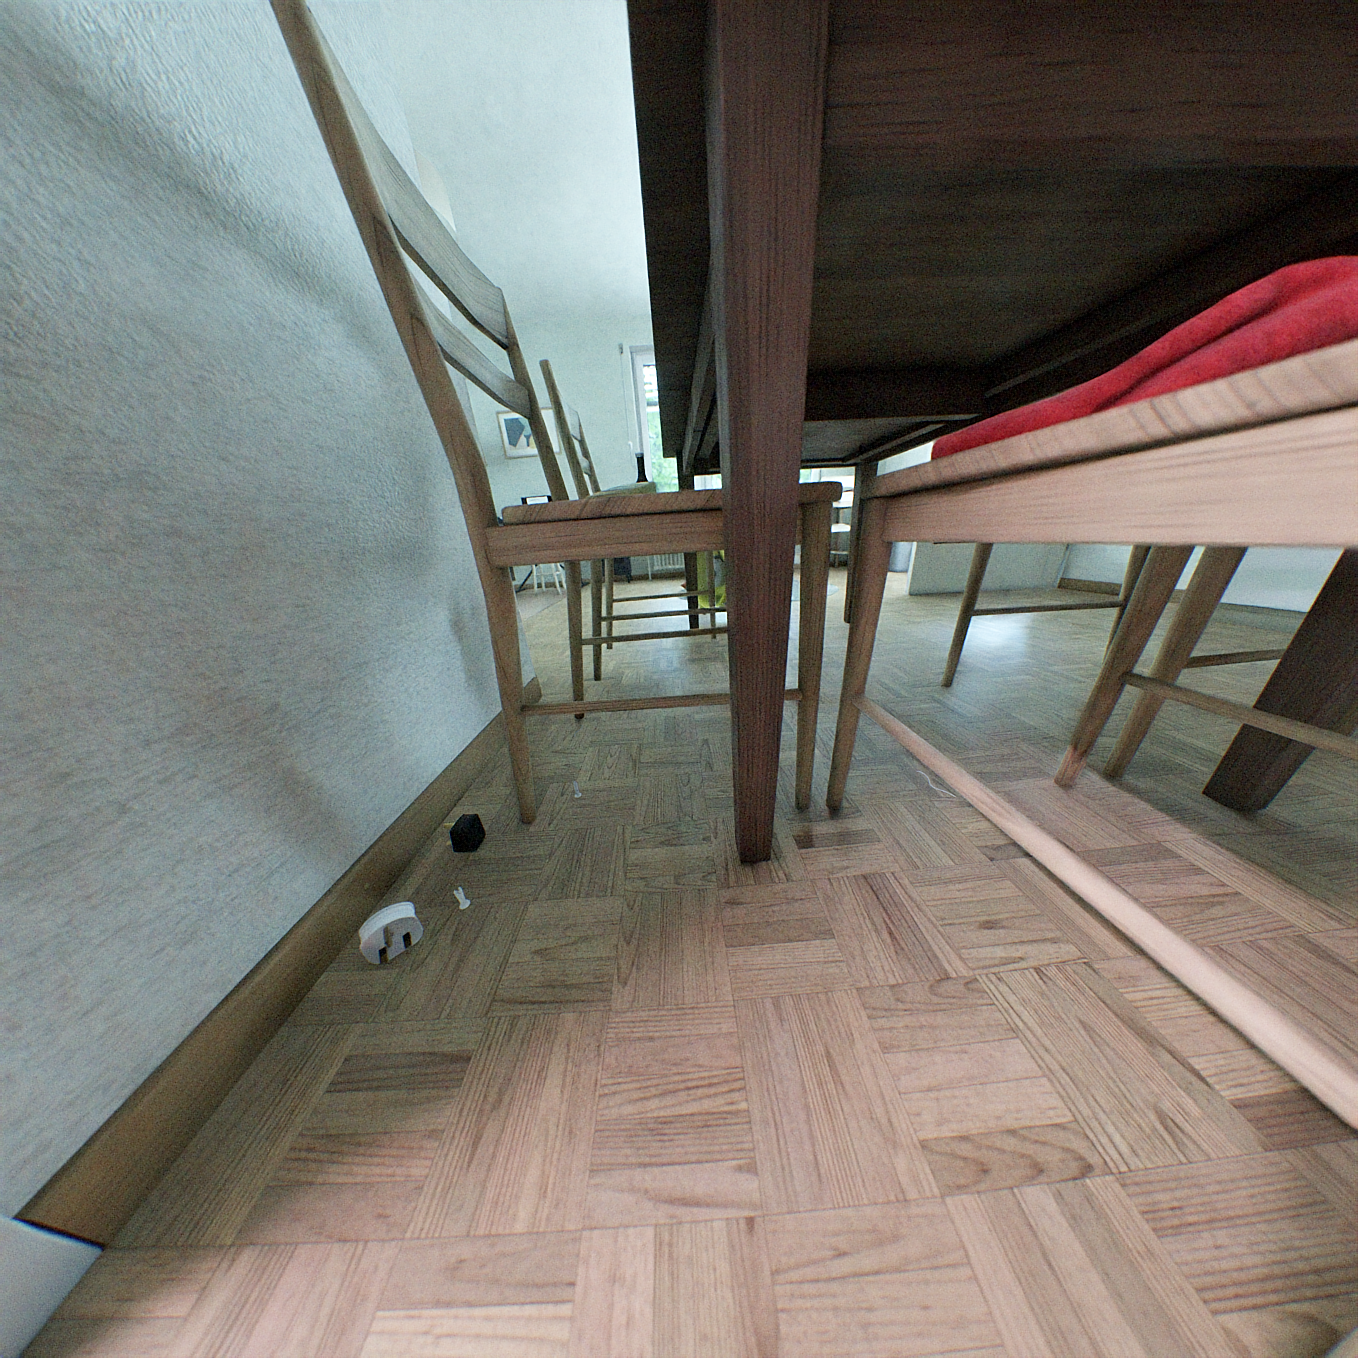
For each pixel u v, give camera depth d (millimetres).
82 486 236
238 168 339
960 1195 214
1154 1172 214
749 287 229
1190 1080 249
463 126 1600
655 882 447
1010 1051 275
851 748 491
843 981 331
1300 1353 160
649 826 538
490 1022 318
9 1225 179
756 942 371
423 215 400
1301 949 318
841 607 1939
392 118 561
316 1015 327
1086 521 184
